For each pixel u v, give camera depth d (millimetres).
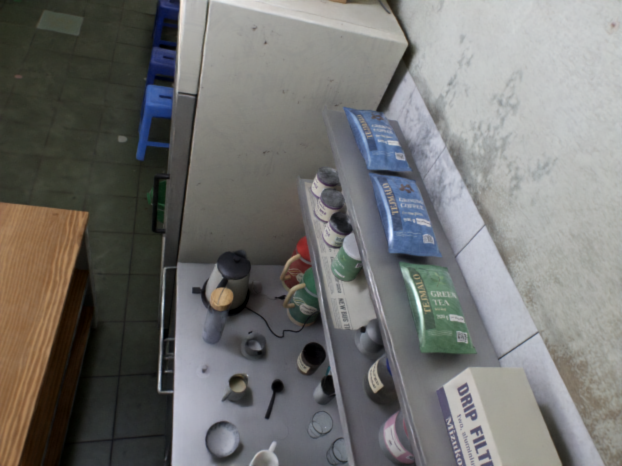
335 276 1254
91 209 2791
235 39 1133
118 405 2156
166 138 3376
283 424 1492
